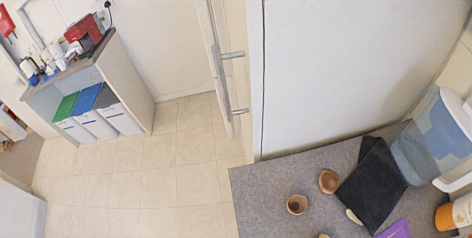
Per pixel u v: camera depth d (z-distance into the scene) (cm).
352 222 30.1
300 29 19.0
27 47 90.9
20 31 76.4
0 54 67.2
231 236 105.8
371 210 29.7
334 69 24.8
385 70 26.2
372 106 35.6
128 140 159.5
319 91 28.5
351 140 41.6
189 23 126.2
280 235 31.5
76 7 93.3
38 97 108.8
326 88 28.1
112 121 139.5
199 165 139.2
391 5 15.8
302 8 16.9
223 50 80.8
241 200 36.9
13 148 173.3
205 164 139.2
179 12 117.4
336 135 43.9
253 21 17.9
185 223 113.1
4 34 64.7
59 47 99.0
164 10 113.5
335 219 31.4
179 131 159.8
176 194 126.5
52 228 103.1
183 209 119.4
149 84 166.0
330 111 34.0
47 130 160.8
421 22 17.3
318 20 18.1
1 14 50.9
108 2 92.8
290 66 23.5
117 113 132.6
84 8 96.9
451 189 20.1
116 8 101.6
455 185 19.0
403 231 24.9
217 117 164.3
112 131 153.9
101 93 132.4
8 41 74.6
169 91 178.1
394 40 20.6
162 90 175.3
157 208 120.5
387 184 31.5
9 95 101.5
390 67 25.6
